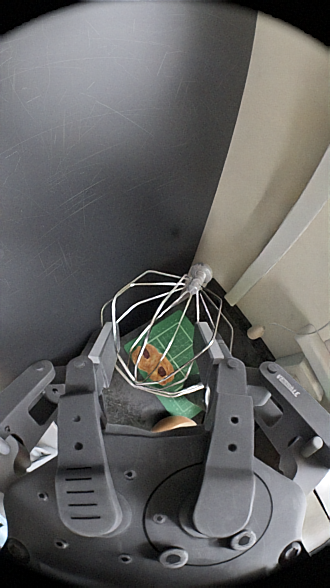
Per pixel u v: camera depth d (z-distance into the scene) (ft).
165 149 0.345
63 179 0.282
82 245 0.476
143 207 0.491
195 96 0.218
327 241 0.371
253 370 0.217
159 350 0.976
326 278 0.430
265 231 0.606
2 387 0.855
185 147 0.362
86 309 0.783
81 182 0.315
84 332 0.972
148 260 0.761
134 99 0.192
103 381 0.252
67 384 0.176
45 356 0.908
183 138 0.333
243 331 1.021
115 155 0.301
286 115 0.220
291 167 0.347
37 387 0.165
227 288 1.048
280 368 0.192
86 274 0.592
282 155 0.345
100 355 0.241
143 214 0.517
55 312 0.647
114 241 0.545
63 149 0.225
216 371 0.225
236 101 0.245
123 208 0.453
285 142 0.300
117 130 0.247
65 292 0.594
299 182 0.357
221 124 0.320
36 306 0.544
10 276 0.376
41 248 0.388
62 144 0.214
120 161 0.321
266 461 0.439
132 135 0.273
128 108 0.208
